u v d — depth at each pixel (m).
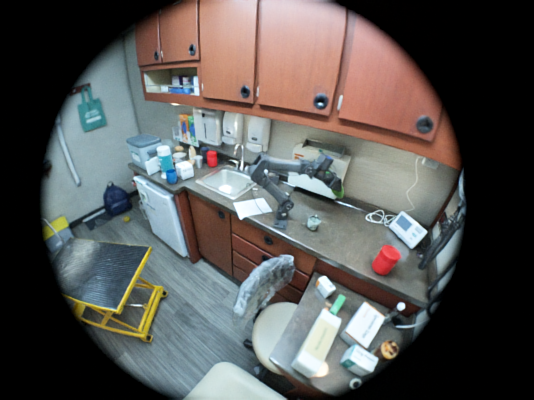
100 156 2.171
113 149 2.280
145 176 1.490
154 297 1.543
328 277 0.981
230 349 1.261
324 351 0.602
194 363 1.165
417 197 0.975
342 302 0.796
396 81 0.577
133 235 2.121
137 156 1.498
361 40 0.574
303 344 0.691
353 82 0.664
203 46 0.955
